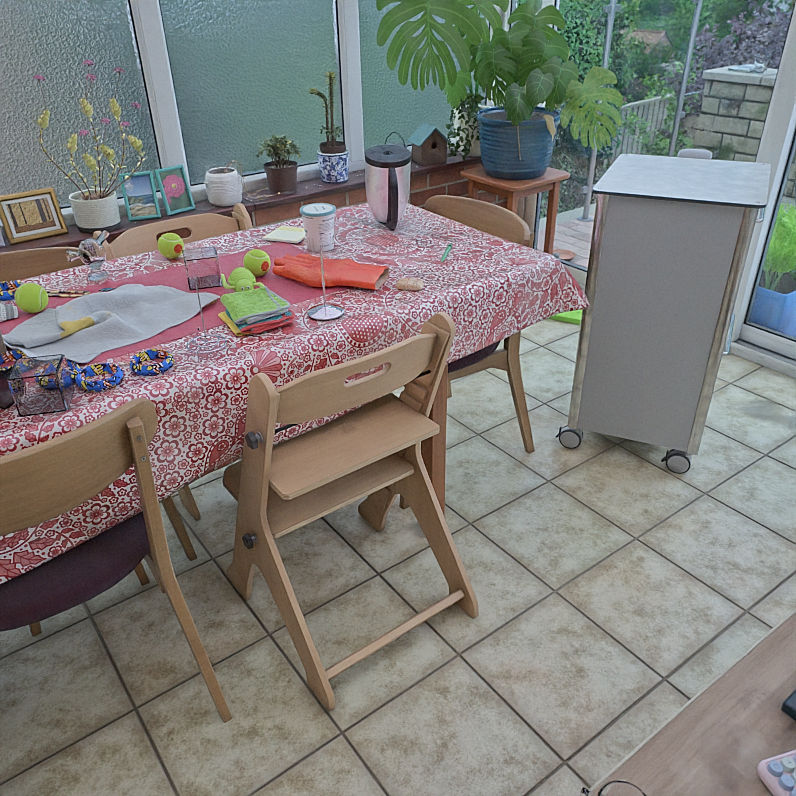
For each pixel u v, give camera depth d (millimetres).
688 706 1117
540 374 2903
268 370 1468
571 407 2377
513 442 2501
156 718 1620
